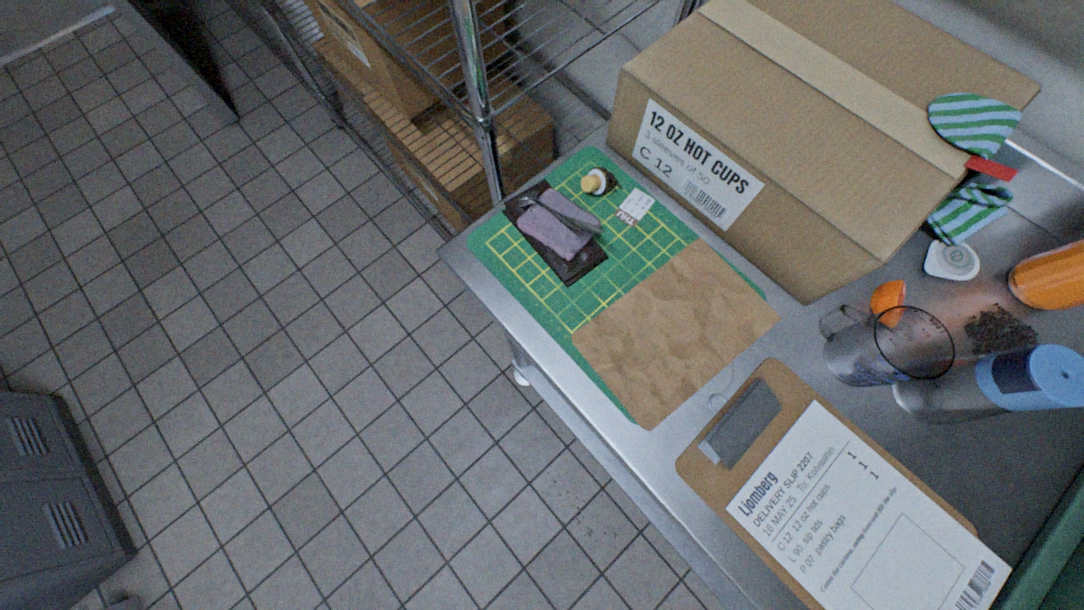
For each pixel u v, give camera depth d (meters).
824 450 0.406
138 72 1.812
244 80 1.787
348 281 1.461
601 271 0.475
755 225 0.433
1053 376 0.307
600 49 0.887
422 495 1.224
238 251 1.508
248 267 1.486
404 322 1.406
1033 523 0.386
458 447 1.268
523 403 1.309
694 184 0.461
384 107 1.133
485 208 1.210
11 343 1.404
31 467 1.102
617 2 0.774
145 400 1.332
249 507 1.222
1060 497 0.393
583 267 0.465
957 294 0.463
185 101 1.752
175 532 1.203
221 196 1.589
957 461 0.405
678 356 0.439
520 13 1.017
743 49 0.432
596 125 1.077
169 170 1.634
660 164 0.482
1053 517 0.384
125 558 1.153
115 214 1.570
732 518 0.389
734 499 0.393
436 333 1.391
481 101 0.469
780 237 0.418
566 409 1.106
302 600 1.141
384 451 1.268
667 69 0.424
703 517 0.392
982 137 0.381
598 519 1.195
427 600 1.136
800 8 0.449
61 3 1.967
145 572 1.170
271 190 1.595
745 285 0.465
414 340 1.384
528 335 0.455
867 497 0.391
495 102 1.132
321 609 1.133
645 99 0.433
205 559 1.178
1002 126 0.387
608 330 0.450
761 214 0.417
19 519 0.997
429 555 1.172
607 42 0.859
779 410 0.420
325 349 1.379
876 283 0.469
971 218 0.455
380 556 1.173
